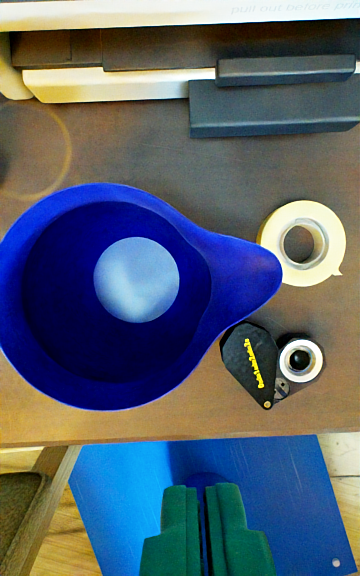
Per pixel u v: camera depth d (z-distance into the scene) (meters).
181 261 0.281
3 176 0.282
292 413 0.301
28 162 0.281
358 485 1.100
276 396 0.284
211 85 0.236
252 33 0.221
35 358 0.187
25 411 0.298
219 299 0.183
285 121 0.239
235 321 0.166
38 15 0.172
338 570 1.108
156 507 1.085
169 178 0.283
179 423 0.300
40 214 0.175
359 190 0.286
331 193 0.286
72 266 0.269
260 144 0.282
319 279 0.272
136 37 0.221
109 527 1.089
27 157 0.281
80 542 1.107
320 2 0.172
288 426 0.301
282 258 0.280
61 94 0.250
